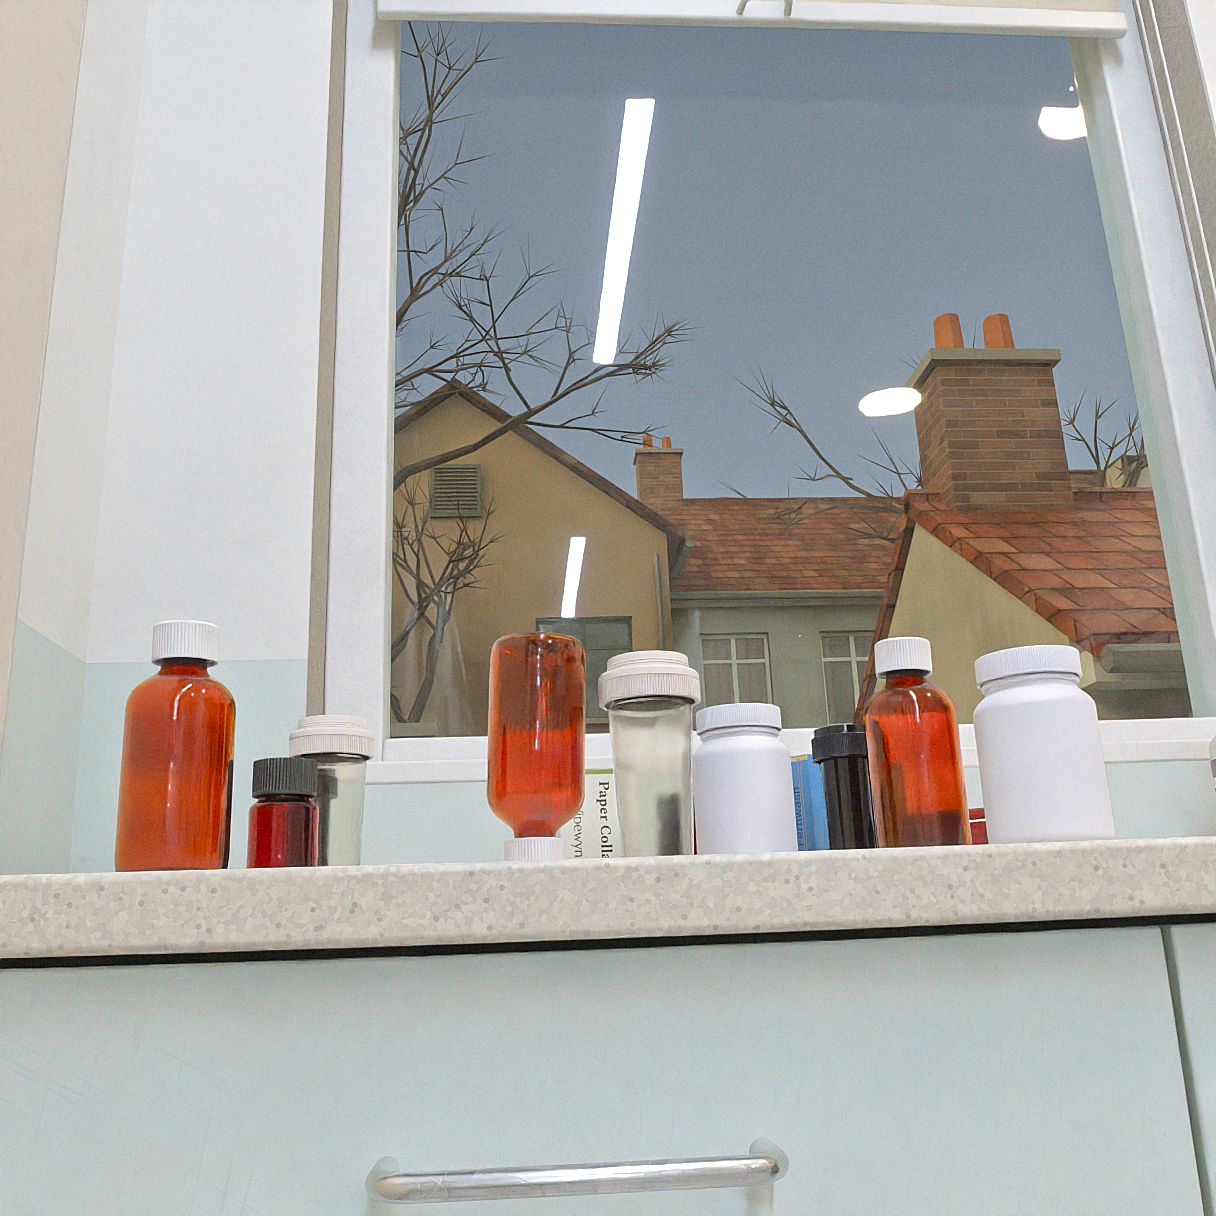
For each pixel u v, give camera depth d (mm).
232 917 424
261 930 424
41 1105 418
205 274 986
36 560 797
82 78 893
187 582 910
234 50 1052
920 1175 431
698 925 434
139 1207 411
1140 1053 449
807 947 452
